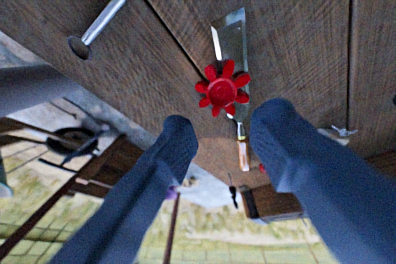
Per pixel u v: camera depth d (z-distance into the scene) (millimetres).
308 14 117
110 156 1197
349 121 204
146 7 117
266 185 373
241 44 129
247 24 123
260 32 127
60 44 139
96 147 1256
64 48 142
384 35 126
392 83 159
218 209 3290
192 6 115
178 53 142
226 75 131
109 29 129
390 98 173
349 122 205
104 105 1107
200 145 256
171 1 114
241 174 337
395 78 154
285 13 117
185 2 114
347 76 155
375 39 128
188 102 187
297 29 125
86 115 1193
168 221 4286
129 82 168
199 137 239
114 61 150
